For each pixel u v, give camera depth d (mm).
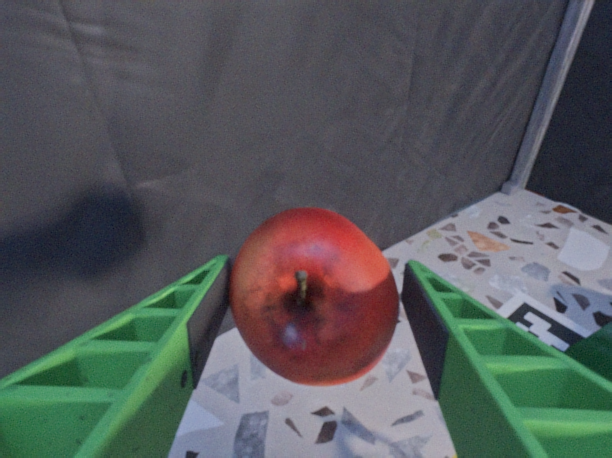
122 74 239
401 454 307
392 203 478
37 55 213
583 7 465
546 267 477
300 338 125
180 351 95
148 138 267
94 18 218
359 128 383
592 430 66
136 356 85
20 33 205
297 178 364
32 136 232
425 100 416
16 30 204
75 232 275
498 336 97
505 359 83
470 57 429
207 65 269
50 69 219
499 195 620
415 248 518
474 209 589
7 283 264
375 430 323
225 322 405
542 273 469
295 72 307
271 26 279
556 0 463
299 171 361
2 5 196
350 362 122
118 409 67
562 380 82
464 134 498
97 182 265
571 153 559
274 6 273
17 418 72
